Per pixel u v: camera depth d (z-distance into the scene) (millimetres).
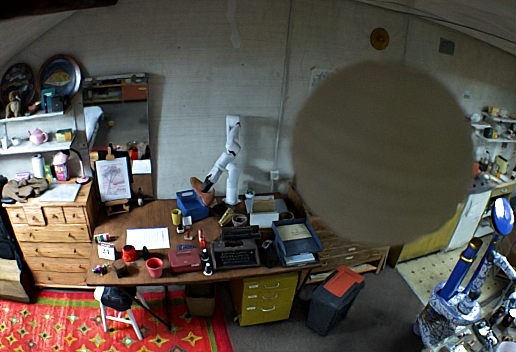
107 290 2123
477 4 749
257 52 2483
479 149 3657
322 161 521
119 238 2305
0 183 2074
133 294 2149
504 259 1748
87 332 2203
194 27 2268
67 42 2022
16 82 1977
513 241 2808
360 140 472
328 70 2697
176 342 2324
